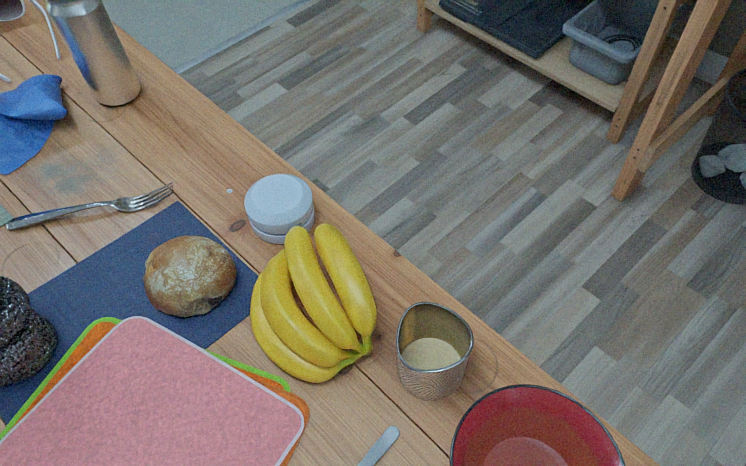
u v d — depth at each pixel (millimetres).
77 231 822
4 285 658
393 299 754
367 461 636
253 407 670
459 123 2012
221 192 858
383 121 2023
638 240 1729
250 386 684
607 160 1905
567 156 1918
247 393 679
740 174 1856
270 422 661
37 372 707
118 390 684
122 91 937
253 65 2194
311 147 1959
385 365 703
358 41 2266
